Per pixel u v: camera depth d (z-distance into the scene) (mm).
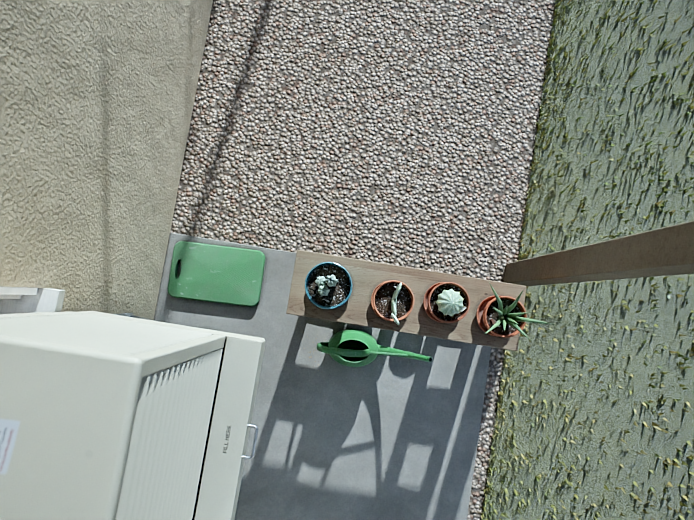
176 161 2176
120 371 860
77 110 1414
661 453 2184
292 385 2193
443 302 1623
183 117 2175
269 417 2185
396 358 2201
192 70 2189
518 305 1692
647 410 2194
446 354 2203
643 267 1155
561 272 1612
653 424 2185
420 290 1791
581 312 2218
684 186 2252
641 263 1165
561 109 2271
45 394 857
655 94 2276
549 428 2189
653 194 2249
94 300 1677
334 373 2197
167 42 1904
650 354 2208
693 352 2209
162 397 1019
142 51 1725
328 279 1468
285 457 2176
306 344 2204
